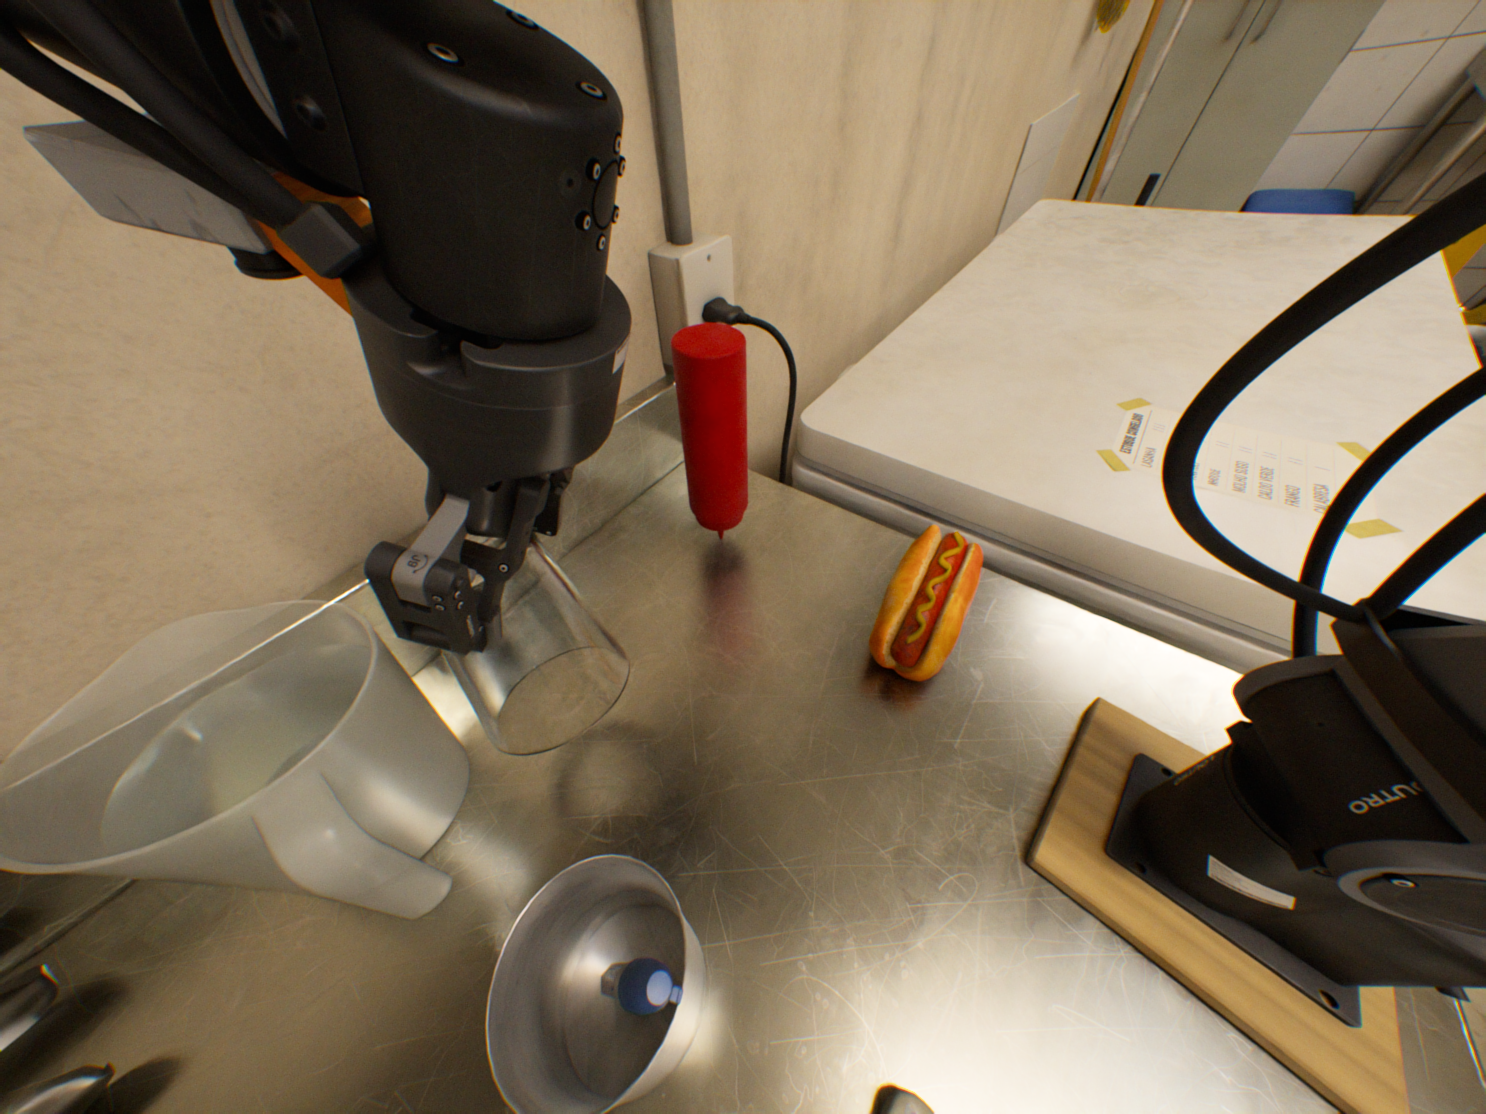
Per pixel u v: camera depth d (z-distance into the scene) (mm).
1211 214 1184
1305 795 235
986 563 620
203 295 274
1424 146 2148
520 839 338
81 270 247
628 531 533
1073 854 320
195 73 109
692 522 542
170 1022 292
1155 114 2073
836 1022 280
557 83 116
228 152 115
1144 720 392
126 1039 290
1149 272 978
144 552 295
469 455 159
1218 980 285
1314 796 231
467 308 133
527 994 235
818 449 662
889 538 524
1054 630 447
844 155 696
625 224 455
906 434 636
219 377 289
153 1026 292
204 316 276
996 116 1114
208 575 319
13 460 255
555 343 149
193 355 279
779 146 582
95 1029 294
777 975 292
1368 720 225
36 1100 258
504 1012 212
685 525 539
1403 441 222
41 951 317
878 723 390
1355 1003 281
